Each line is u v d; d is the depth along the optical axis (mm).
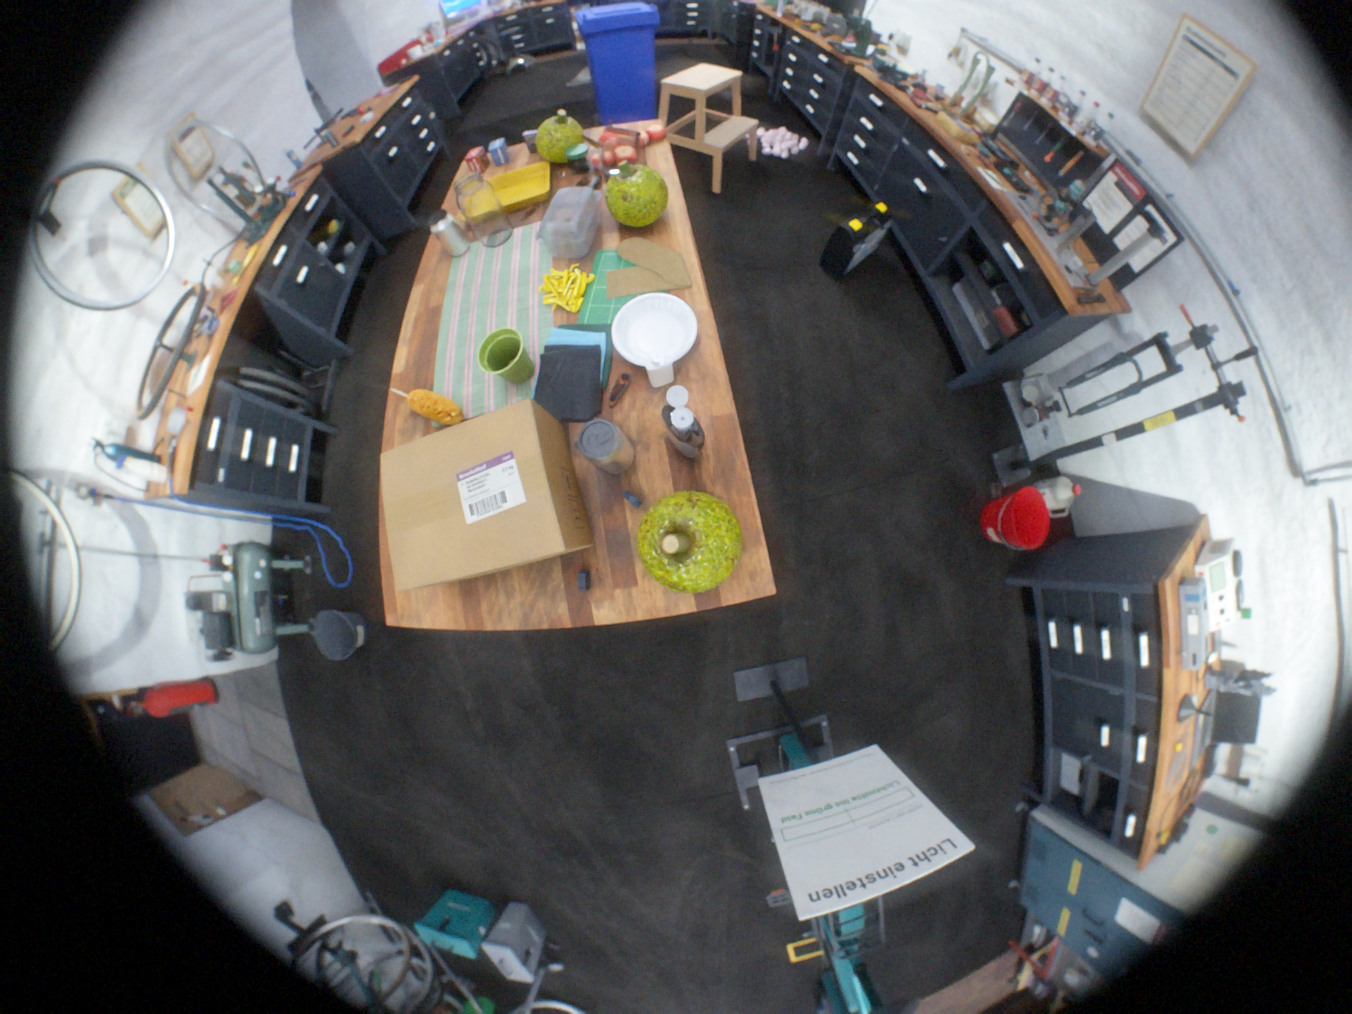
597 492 542
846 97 1778
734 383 1541
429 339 625
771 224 1927
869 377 1593
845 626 1194
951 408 1563
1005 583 1243
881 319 1724
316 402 1198
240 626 548
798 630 1187
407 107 1487
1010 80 894
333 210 1294
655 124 952
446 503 386
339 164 1158
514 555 373
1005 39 883
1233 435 470
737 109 1830
